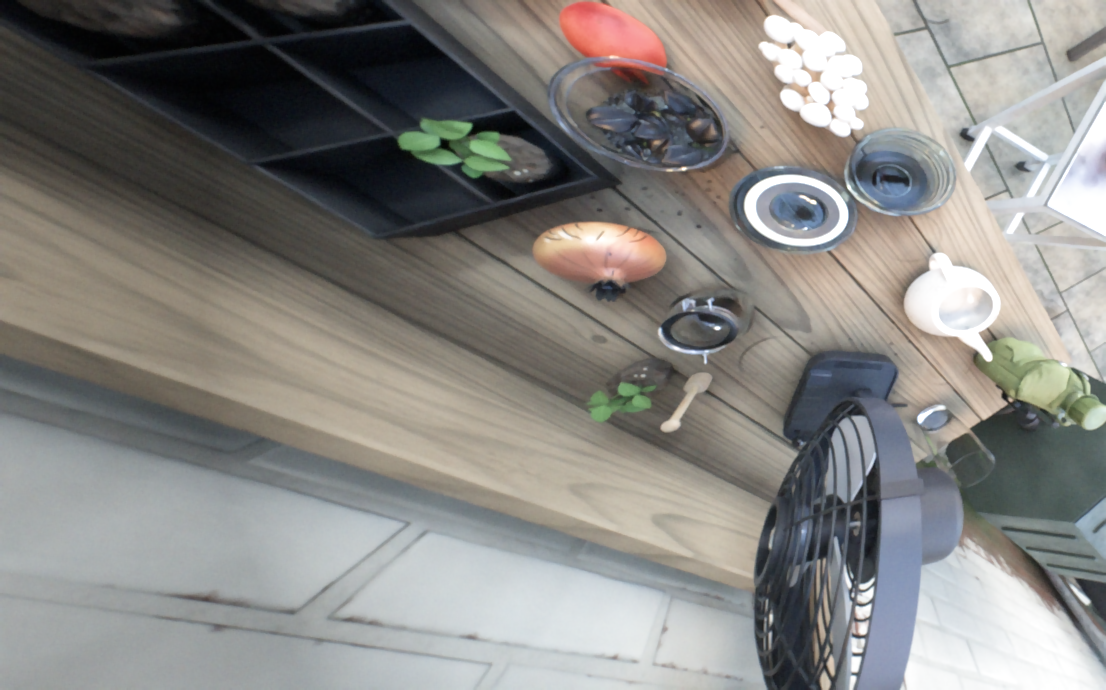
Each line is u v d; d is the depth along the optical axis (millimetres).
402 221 253
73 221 181
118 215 195
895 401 511
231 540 185
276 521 199
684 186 329
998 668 761
